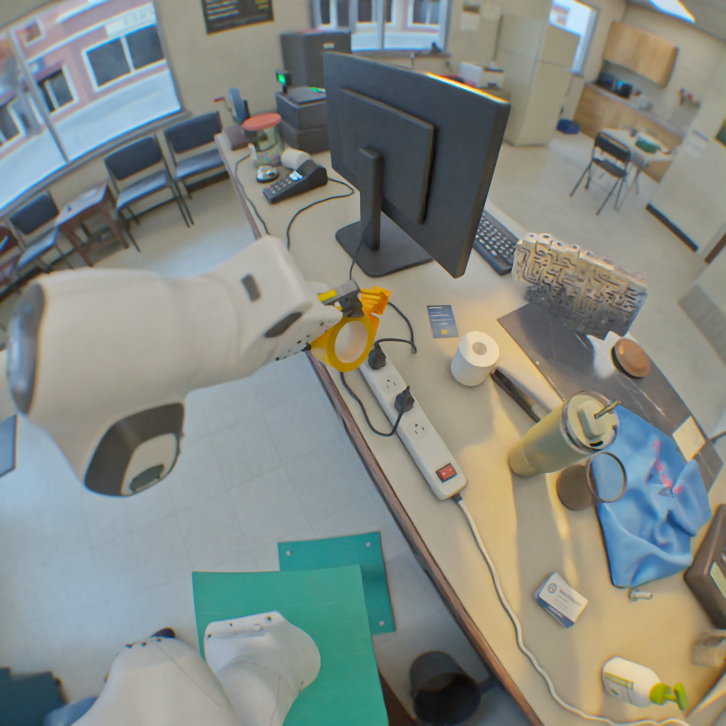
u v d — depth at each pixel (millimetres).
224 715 155
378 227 690
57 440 128
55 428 118
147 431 165
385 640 1028
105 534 1146
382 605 1100
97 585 998
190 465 1384
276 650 350
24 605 798
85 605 922
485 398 571
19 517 1070
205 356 191
